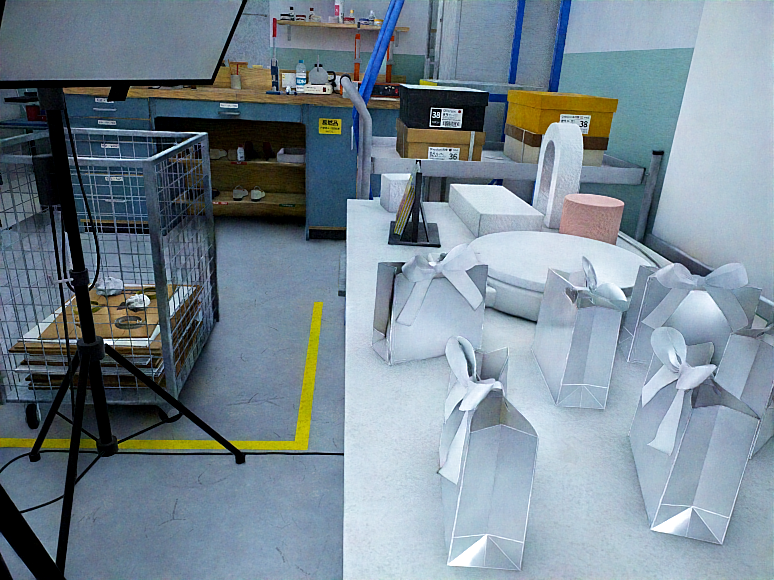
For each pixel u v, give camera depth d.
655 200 1.497
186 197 3.676
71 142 1.122
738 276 0.565
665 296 0.587
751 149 1.024
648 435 0.432
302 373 2.020
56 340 1.597
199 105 3.174
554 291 0.576
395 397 0.527
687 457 0.364
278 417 1.763
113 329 1.663
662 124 1.471
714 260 1.122
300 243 3.462
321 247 3.408
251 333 2.294
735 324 0.574
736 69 1.068
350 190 3.405
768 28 0.987
